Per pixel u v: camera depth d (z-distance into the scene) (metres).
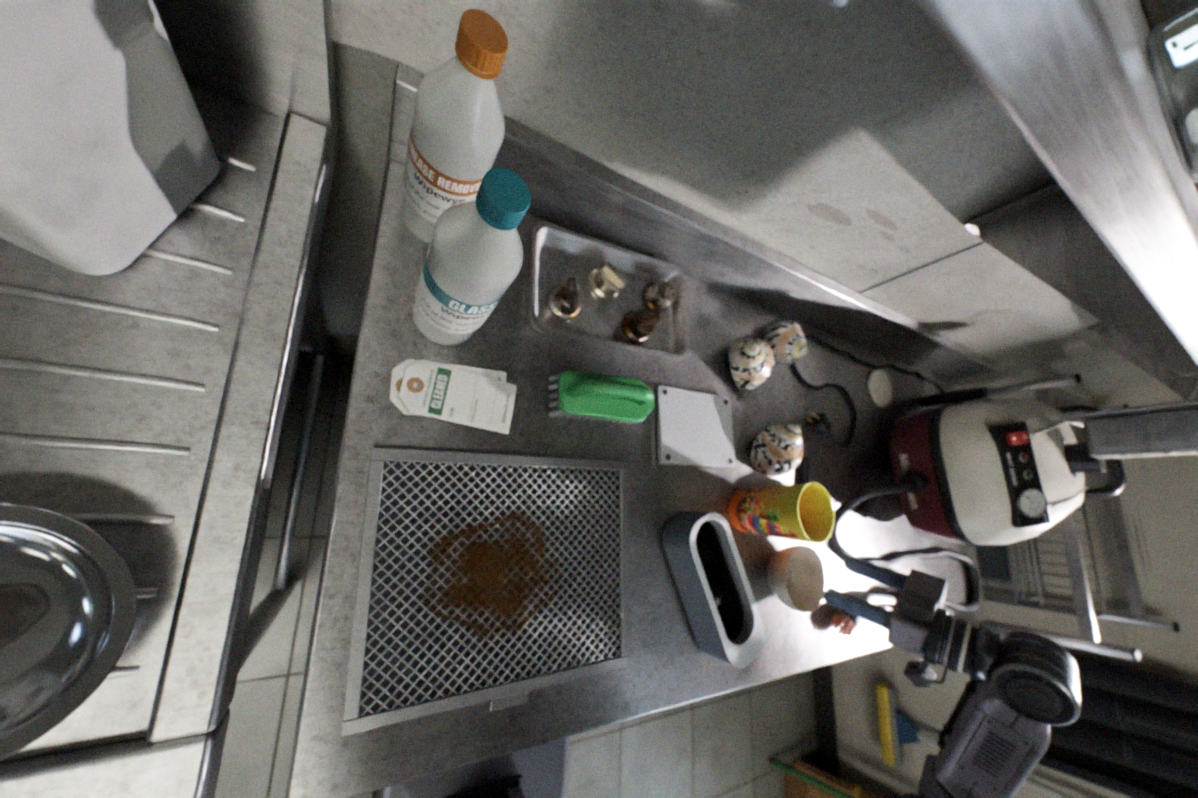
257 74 0.375
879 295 0.772
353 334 1.036
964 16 0.099
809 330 0.836
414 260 0.458
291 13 0.326
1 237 0.297
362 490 0.398
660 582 0.556
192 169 0.340
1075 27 0.101
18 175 0.231
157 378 0.338
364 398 0.412
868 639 0.773
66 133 0.240
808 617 0.697
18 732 0.259
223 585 0.330
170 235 0.359
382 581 0.390
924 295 0.767
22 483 0.296
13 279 0.309
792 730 1.864
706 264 0.646
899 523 0.896
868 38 0.354
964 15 0.099
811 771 1.774
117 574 0.290
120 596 0.289
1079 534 1.319
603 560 0.511
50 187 0.248
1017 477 0.701
